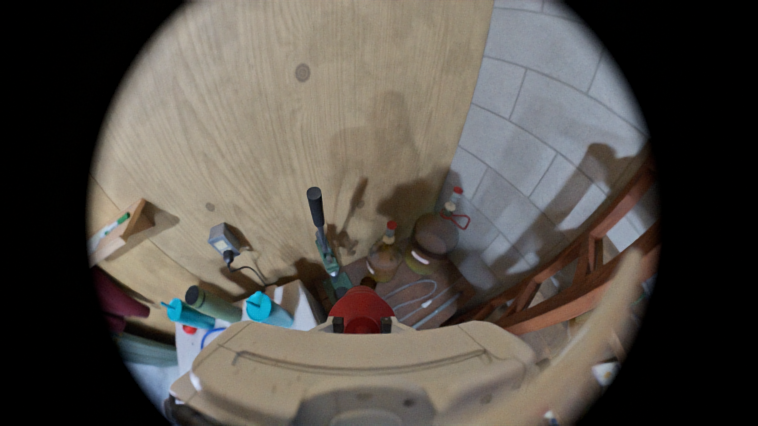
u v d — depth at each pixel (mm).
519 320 292
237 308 484
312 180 478
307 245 667
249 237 484
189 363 295
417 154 615
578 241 297
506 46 294
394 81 370
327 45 241
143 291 285
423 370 68
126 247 189
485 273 767
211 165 283
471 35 311
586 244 239
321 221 326
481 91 472
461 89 471
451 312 774
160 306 377
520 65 297
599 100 146
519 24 209
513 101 388
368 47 277
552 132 318
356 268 926
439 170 758
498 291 705
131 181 151
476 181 673
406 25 255
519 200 513
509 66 330
